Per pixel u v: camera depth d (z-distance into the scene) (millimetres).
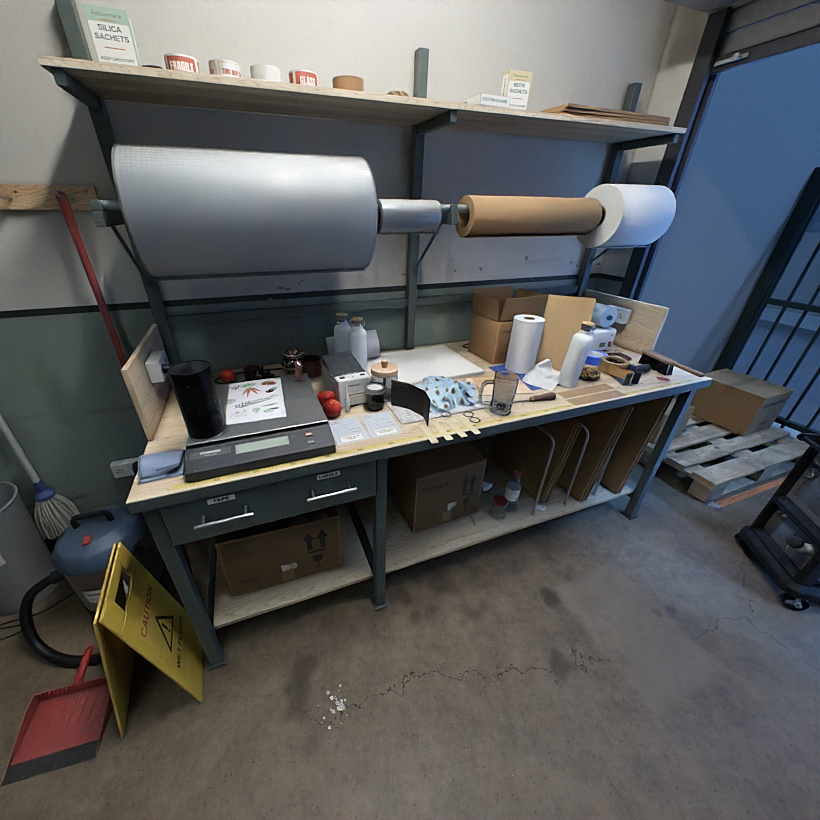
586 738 1146
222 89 979
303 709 1207
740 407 2411
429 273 1715
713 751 1121
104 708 1203
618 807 1014
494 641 1402
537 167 1656
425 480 1522
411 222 1204
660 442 1743
